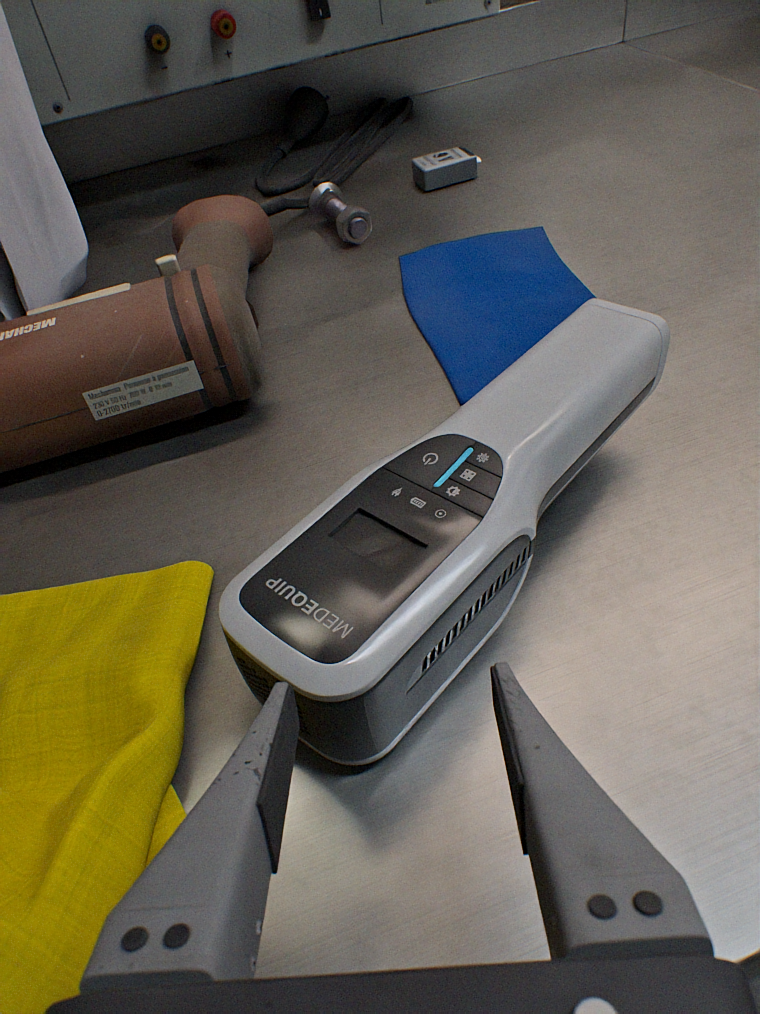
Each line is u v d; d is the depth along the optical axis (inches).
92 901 7.87
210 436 15.19
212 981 4.34
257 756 6.68
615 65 28.08
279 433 14.96
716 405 13.83
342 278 19.14
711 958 4.05
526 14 28.05
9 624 12.23
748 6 30.71
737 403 13.80
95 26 20.63
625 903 4.70
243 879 5.50
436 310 17.32
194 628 11.04
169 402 14.44
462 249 19.06
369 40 23.16
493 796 9.27
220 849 5.59
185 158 27.05
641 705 9.86
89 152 26.22
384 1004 4.01
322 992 4.11
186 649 10.62
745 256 17.35
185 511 13.71
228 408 15.80
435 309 17.36
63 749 10.21
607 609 10.99
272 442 14.79
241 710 10.61
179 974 4.67
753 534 11.61
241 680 10.96
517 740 6.46
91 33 20.70
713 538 11.66
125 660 10.48
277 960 8.30
